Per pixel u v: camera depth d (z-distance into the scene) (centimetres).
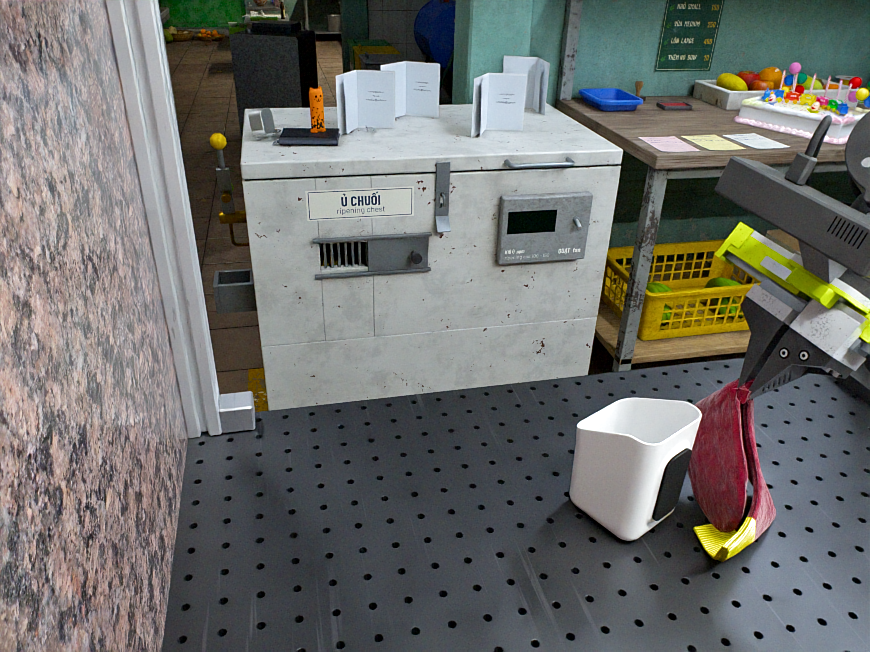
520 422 66.7
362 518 55.2
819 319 47.8
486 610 48.0
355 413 67.2
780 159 181.0
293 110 203.0
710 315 231.1
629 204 258.2
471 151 169.9
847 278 46.7
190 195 386.4
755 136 192.5
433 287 182.8
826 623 48.0
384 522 54.9
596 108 218.9
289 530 53.9
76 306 33.2
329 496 57.3
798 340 48.7
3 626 22.4
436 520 55.3
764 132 197.2
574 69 224.6
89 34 40.6
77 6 38.4
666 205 262.0
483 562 51.7
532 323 195.5
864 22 243.4
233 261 311.7
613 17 223.3
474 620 47.3
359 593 49.0
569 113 222.0
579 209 177.7
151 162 51.0
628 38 227.7
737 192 46.3
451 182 169.6
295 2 940.4
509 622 47.2
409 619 47.2
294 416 66.6
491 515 55.9
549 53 224.4
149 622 42.1
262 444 62.8
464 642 45.8
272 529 54.0
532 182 174.4
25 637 24.0
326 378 189.2
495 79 182.6
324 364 186.9
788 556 53.0
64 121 34.0
